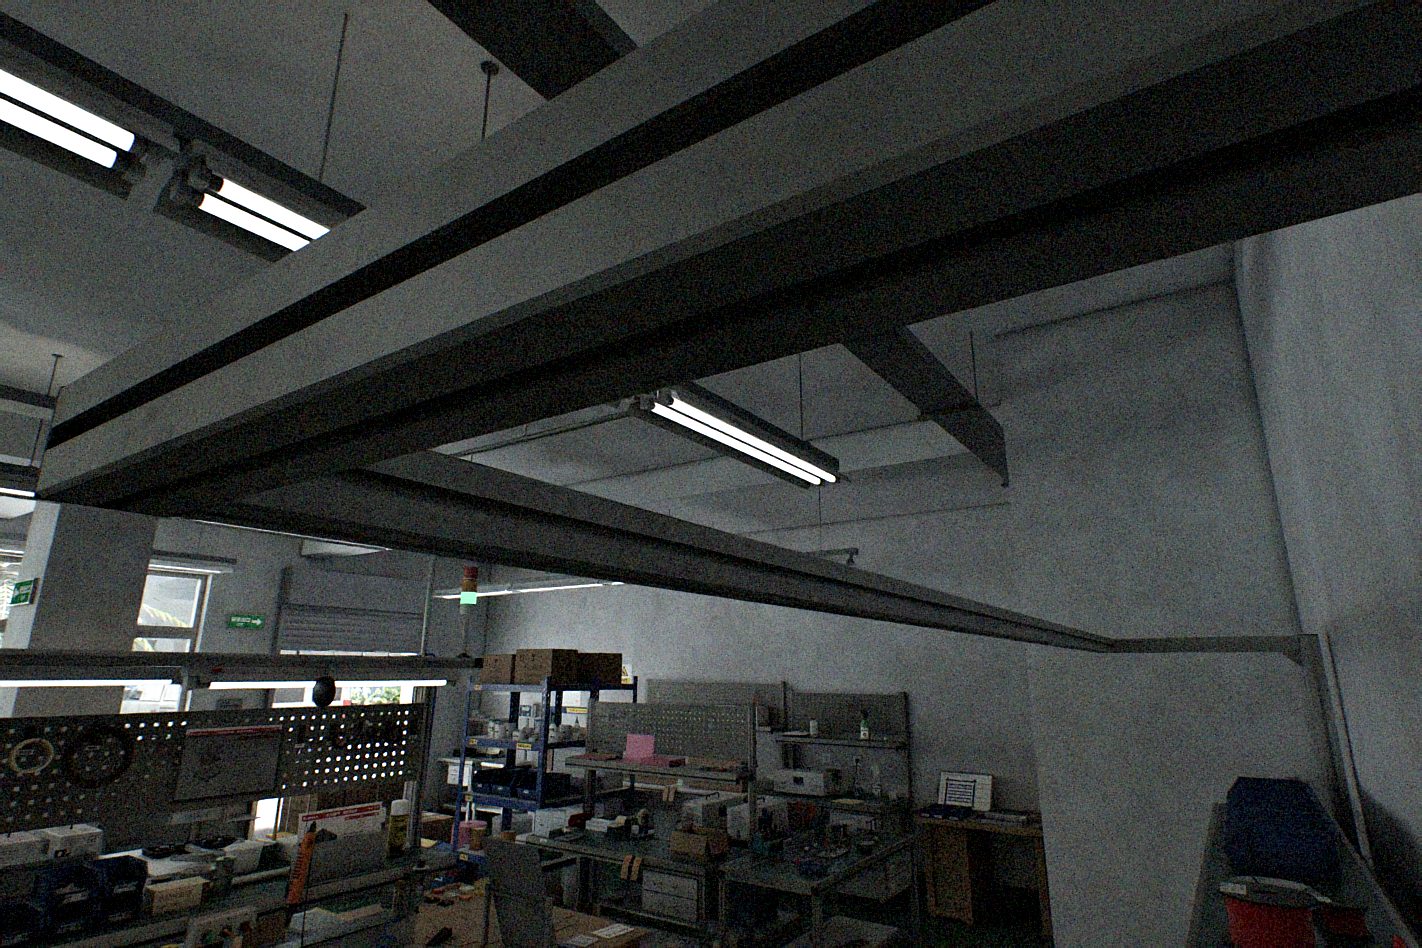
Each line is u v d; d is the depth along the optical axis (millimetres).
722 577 507
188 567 5975
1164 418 2907
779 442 2711
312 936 2637
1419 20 64
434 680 2767
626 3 1697
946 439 4373
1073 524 3011
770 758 7451
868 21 96
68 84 1064
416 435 179
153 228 2577
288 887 2205
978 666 6517
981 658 6517
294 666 2389
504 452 5214
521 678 5639
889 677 6942
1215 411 2815
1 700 4220
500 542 354
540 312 117
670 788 7090
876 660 7047
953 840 5760
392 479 322
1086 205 97
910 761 6673
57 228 2580
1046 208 100
